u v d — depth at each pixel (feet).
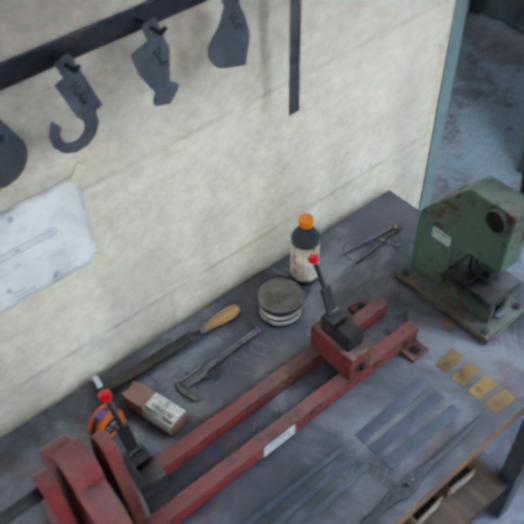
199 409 5.292
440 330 5.699
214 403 5.321
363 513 4.773
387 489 4.875
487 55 13.080
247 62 4.759
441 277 5.798
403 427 5.156
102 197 4.601
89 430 5.042
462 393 5.334
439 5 5.753
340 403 5.301
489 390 5.340
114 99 4.240
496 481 7.213
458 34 6.131
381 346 5.451
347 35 5.246
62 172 4.291
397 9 5.446
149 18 4.057
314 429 5.171
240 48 4.433
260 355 5.582
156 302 5.539
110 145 4.410
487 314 5.594
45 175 4.225
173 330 5.749
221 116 4.881
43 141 4.087
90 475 3.926
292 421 5.064
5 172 3.850
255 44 4.715
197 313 5.852
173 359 5.574
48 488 3.856
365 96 5.793
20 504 3.857
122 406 5.321
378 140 6.264
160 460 4.896
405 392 5.337
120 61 4.120
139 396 5.232
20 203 4.211
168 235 5.203
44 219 4.390
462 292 5.692
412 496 4.841
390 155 6.523
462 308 5.756
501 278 5.588
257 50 4.756
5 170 3.843
